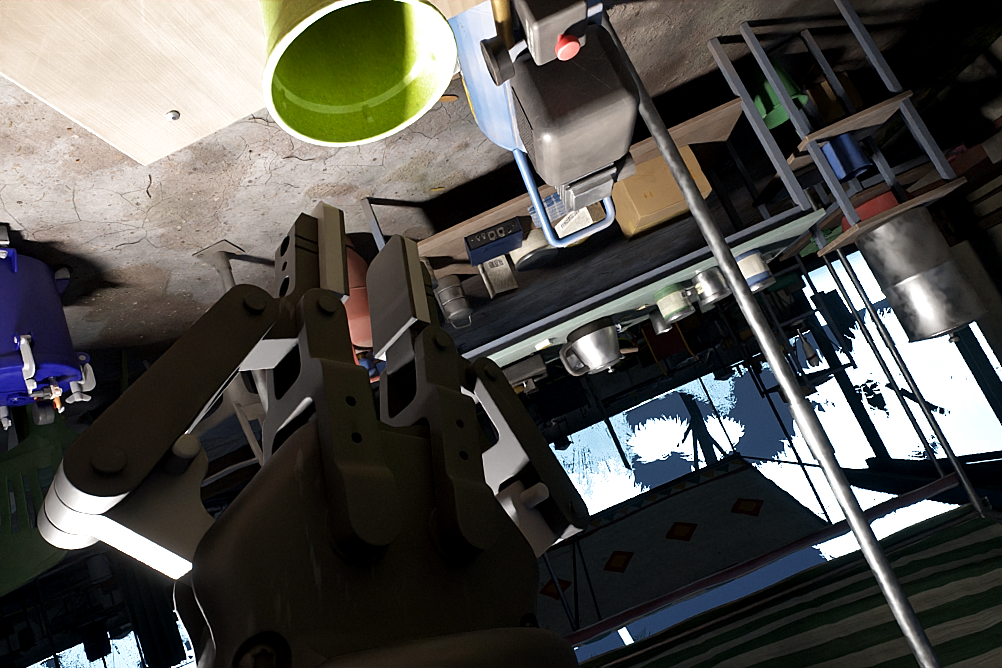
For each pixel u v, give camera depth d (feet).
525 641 0.316
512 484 0.542
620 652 11.194
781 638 9.569
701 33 6.362
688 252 16.880
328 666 0.282
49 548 5.728
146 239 5.794
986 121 11.209
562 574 28.775
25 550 5.699
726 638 10.293
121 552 29.299
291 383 0.483
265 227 6.505
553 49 2.544
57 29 0.883
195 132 1.200
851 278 11.484
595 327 6.349
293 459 0.380
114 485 0.295
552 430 36.394
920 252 5.963
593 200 3.476
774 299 23.629
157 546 0.316
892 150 13.917
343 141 0.986
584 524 0.538
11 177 4.369
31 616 38.899
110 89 1.020
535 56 2.567
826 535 14.421
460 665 0.285
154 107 1.097
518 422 0.556
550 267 12.620
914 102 11.954
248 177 5.548
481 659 0.291
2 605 29.933
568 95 2.686
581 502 0.545
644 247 14.274
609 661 11.075
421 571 0.395
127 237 5.637
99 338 7.317
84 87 0.995
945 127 12.942
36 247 5.224
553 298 15.463
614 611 24.472
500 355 6.224
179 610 0.331
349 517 0.350
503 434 0.549
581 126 2.701
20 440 7.555
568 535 0.539
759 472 29.736
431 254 6.982
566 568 29.150
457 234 6.735
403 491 0.423
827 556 77.222
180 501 0.336
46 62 0.925
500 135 3.813
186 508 0.336
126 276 6.264
